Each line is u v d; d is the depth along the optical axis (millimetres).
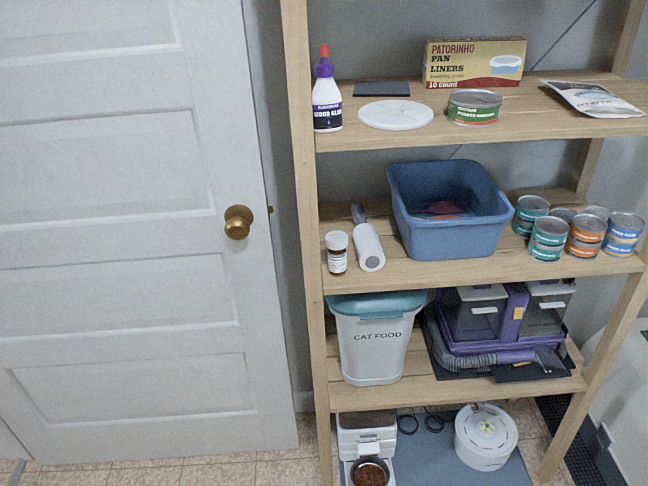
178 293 1111
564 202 1100
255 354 1253
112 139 875
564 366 1118
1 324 1130
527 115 767
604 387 1357
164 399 1345
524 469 1453
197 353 1235
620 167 1161
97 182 925
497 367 1127
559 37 965
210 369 1280
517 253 945
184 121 869
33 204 942
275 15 914
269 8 906
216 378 1304
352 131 737
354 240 956
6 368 1224
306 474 1480
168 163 912
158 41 784
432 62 865
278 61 967
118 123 861
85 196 941
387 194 1172
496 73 875
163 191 948
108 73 801
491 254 934
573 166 1152
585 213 923
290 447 1536
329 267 905
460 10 926
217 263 1072
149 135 876
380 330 1016
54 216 968
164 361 1255
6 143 862
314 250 828
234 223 934
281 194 1156
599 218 911
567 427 1235
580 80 922
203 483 1467
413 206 1107
